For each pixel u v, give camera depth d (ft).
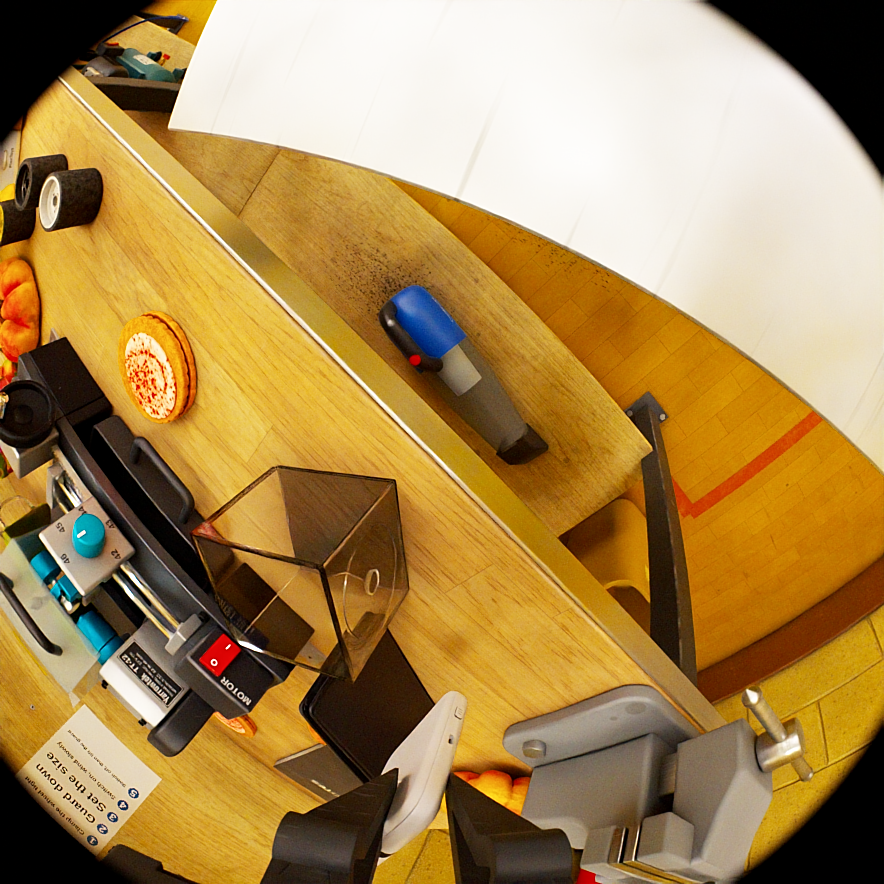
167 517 0.984
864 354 0.381
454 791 0.429
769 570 3.422
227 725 1.624
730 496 3.322
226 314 0.786
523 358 2.672
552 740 0.930
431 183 0.496
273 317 0.756
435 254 2.574
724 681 3.709
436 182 0.494
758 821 0.535
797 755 0.539
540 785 0.918
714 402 3.090
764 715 0.564
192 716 0.957
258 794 1.727
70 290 0.930
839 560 3.090
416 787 0.421
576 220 0.463
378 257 2.691
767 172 0.350
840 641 2.788
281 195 2.695
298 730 1.450
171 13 2.790
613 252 0.464
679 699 0.837
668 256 0.443
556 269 3.121
